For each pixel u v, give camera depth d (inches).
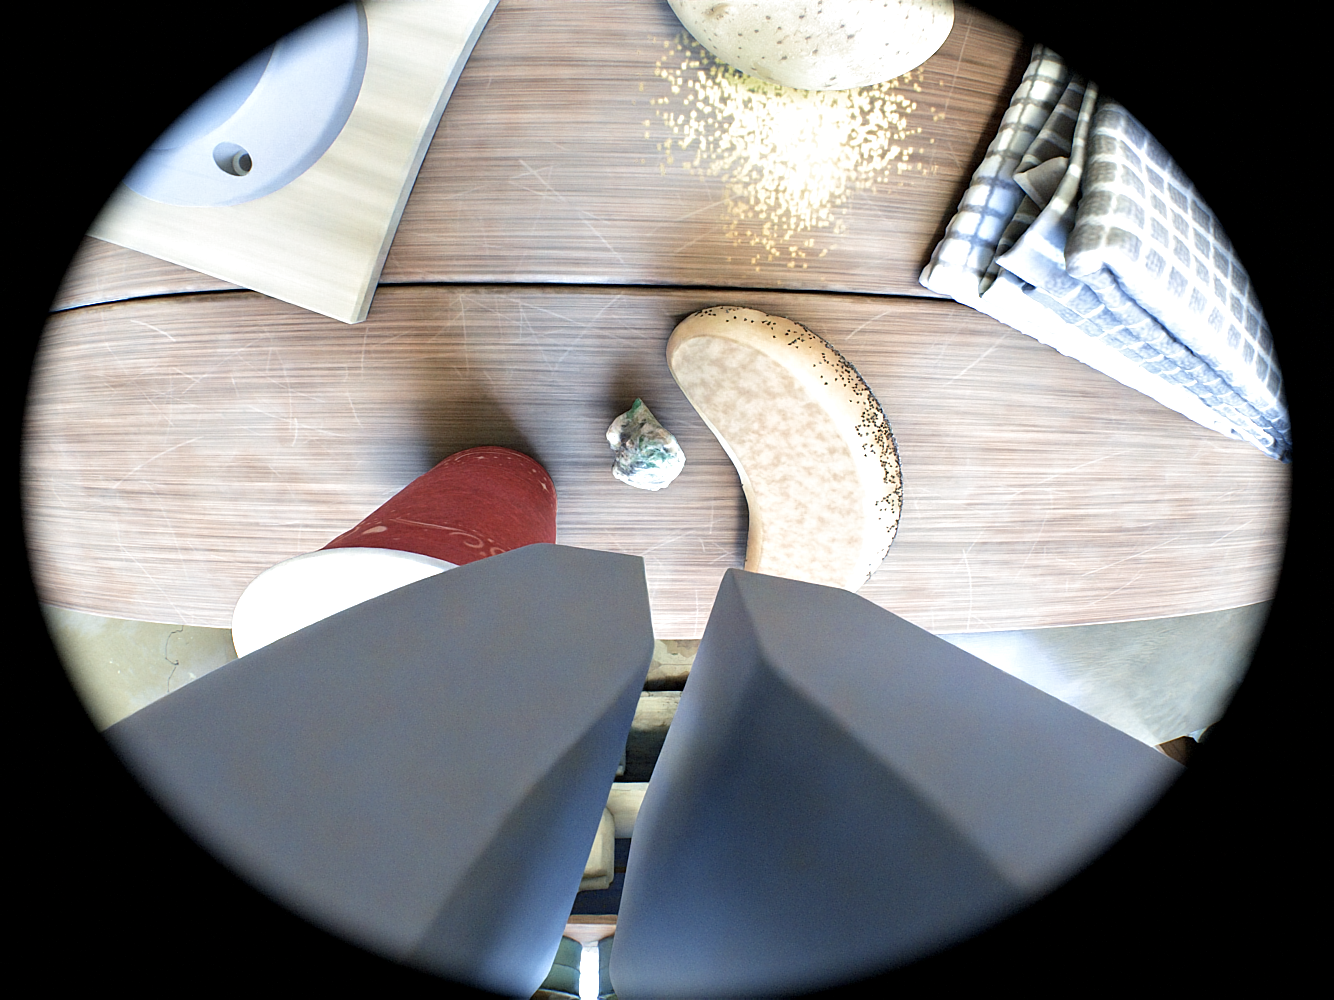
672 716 53.43
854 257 7.26
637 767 57.36
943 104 6.33
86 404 7.70
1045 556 9.84
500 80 6.08
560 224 6.94
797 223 7.04
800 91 6.24
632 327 7.61
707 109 6.33
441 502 5.79
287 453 8.29
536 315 7.48
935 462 8.79
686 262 7.23
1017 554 9.78
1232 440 8.83
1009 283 6.29
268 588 4.63
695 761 2.02
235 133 5.15
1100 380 8.21
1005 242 5.79
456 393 7.96
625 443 7.48
